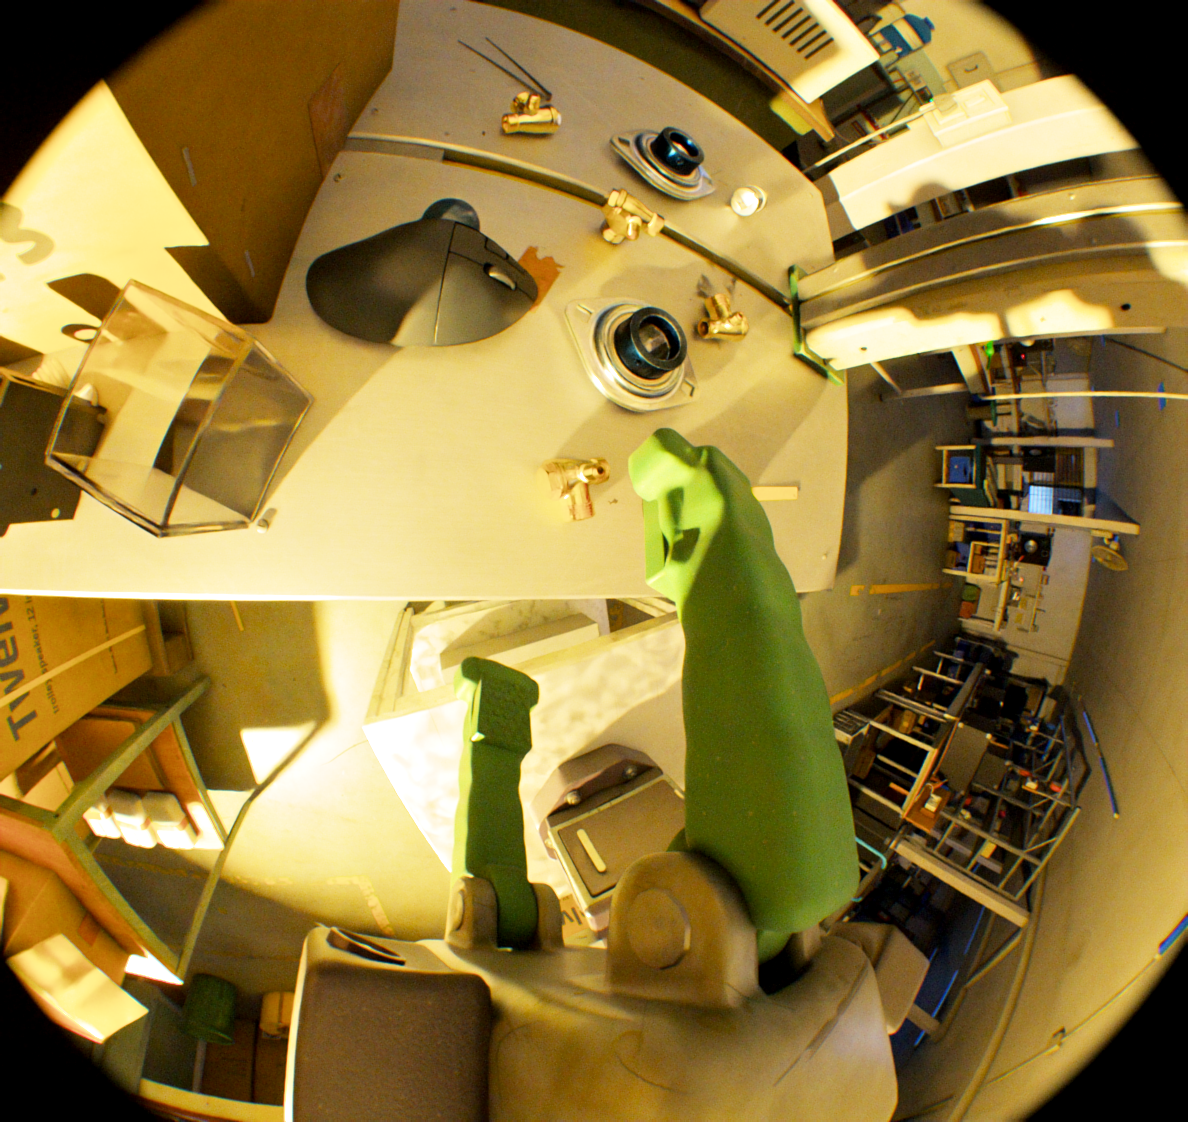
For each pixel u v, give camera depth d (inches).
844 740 74.99
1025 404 130.12
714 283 9.10
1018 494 121.69
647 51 8.45
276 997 26.21
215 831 19.54
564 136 5.97
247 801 26.91
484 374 6.98
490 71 4.26
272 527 5.63
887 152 9.13
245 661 26.74
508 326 6.52
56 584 2.86
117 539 3.80
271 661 28.11
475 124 4.93
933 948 88.08
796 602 2.08
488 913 2.17
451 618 30.61
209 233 1.99
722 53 7.60
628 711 20.16
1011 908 35.50
